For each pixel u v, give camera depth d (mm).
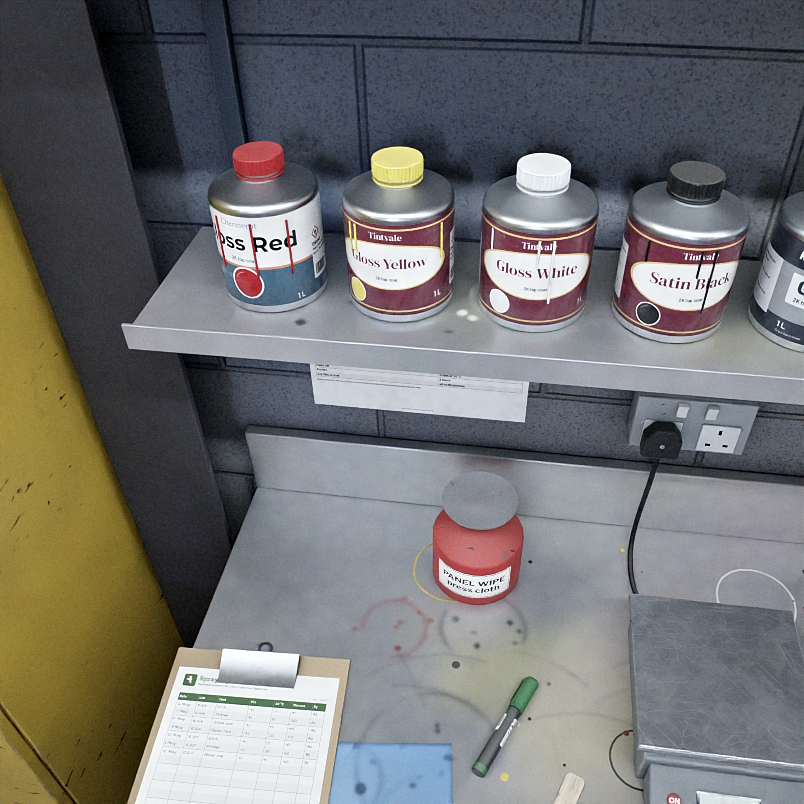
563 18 735
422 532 1160
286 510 1199
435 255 739
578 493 1128
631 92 770
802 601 1051
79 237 848
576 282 732
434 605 1064
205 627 1045
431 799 869
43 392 965
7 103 754
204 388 1140
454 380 1050
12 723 965
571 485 1119
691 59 740
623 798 864
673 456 990
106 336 939
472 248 883
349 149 859
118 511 1184
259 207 719
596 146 812
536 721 936
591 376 716
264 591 1087
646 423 991
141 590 1284
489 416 1083
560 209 691
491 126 816
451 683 976
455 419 1101
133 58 828
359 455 1149
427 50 775
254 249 744
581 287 744
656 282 705
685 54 738
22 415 927
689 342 743
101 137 763
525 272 715
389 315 772
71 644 1079
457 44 767
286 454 1173
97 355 963
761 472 1074
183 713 950
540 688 968
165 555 1231
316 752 909
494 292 750
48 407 979
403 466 1149
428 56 779
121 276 875
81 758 1129
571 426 1074
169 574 1265
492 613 1052
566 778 880
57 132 767
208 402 1158
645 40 736
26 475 945
